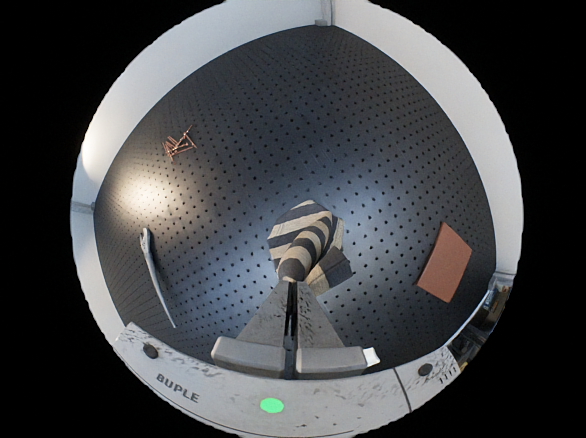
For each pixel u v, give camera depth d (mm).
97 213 431
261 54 375
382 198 322
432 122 318
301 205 323
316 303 88
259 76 366
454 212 302
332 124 340
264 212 341
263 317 71
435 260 291
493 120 101
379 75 338
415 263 307
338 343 57
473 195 295
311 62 356
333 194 331
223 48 368
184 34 172
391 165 324
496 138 134
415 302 300
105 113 168
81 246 239
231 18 216
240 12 195
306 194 336
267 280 332
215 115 368
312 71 354
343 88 343
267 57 371
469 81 98
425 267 295
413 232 312
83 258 234
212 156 360
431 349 277
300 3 206
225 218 347
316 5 227
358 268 318
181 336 344
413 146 321
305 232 233
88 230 365
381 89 335
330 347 55
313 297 94
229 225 346
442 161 311
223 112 366
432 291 287
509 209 163
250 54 379
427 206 311
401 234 314
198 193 357
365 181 327
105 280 403
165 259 358
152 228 367
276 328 65
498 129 95
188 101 385
